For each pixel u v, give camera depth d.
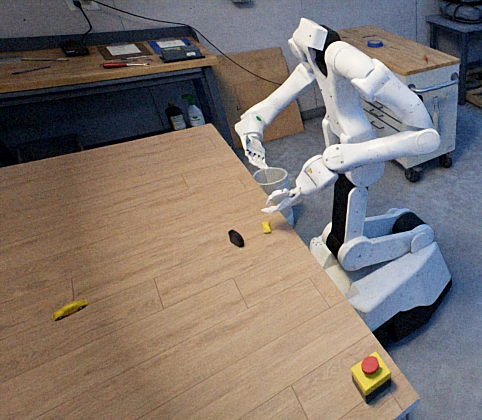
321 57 1.372
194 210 1.491
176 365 1.001
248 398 0.940
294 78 1.737
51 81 2.197
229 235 1.338
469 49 5.013
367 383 0.923
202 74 2.666
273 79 3.471
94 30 2.687
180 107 3.173
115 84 2.392
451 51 4.824
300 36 1.302
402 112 1.274
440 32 4.589
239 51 3.281
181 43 2.836
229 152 1.844
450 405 1.714
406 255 1.921
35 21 2.519
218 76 3.208
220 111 2.818
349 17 3.784
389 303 1.752
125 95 2.923
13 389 0.960
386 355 1.038
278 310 1.140
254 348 1.042
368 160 1.320
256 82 3.389
